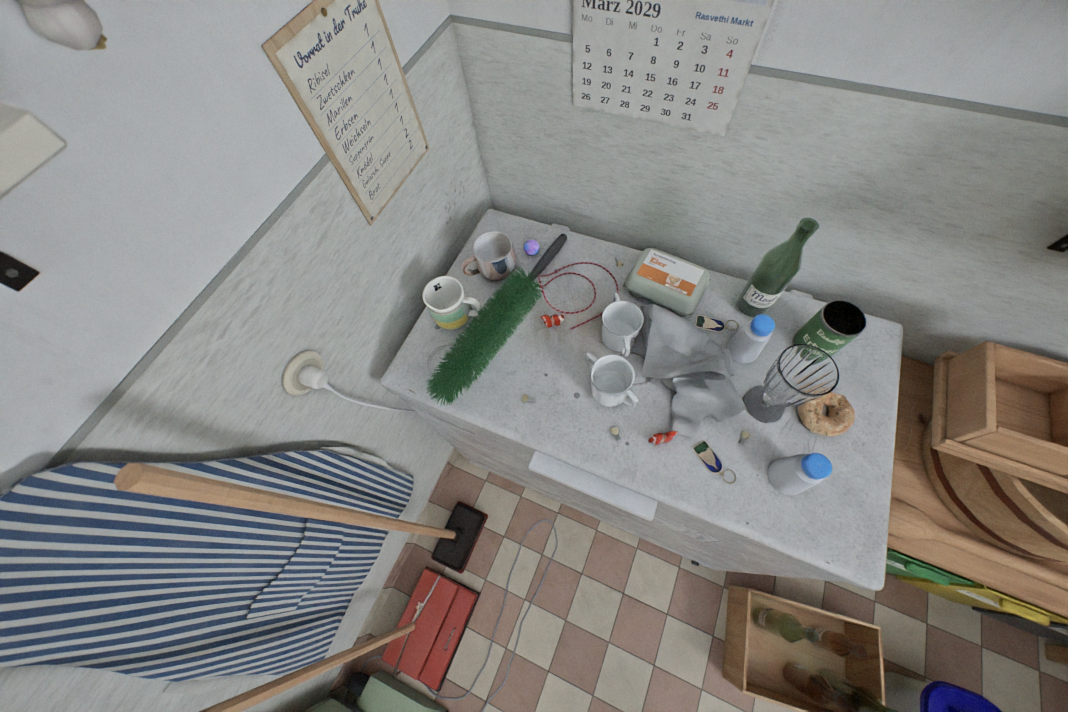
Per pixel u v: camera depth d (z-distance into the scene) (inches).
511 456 39.75
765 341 29.76
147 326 19.03
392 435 43.43
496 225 40.24
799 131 27.89
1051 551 29.95
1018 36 20.37
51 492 16.45
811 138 27.96
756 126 28.71
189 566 23.34
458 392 32.88
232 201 20.69
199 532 23.09
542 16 28.24
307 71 21.81
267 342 25.29
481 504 61.10
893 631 51.42
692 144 31.65
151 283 18.61
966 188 26.81
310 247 25.90
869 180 28.76
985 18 20.30
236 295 22.45
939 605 52.27
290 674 28.02
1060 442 28.53
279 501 21.28
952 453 29.67
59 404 17.01
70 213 15.44
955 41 21.38
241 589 28.31
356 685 49.63
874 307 37.92
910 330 38.52
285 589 31.94
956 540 32.62
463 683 51.92
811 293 39.49
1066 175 24.19
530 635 53.67
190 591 24.55
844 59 23.78
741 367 32.27
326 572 35.77
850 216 31.50
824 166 29.16
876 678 44.95
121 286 17.63
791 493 27.61
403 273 35.82
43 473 16.18
